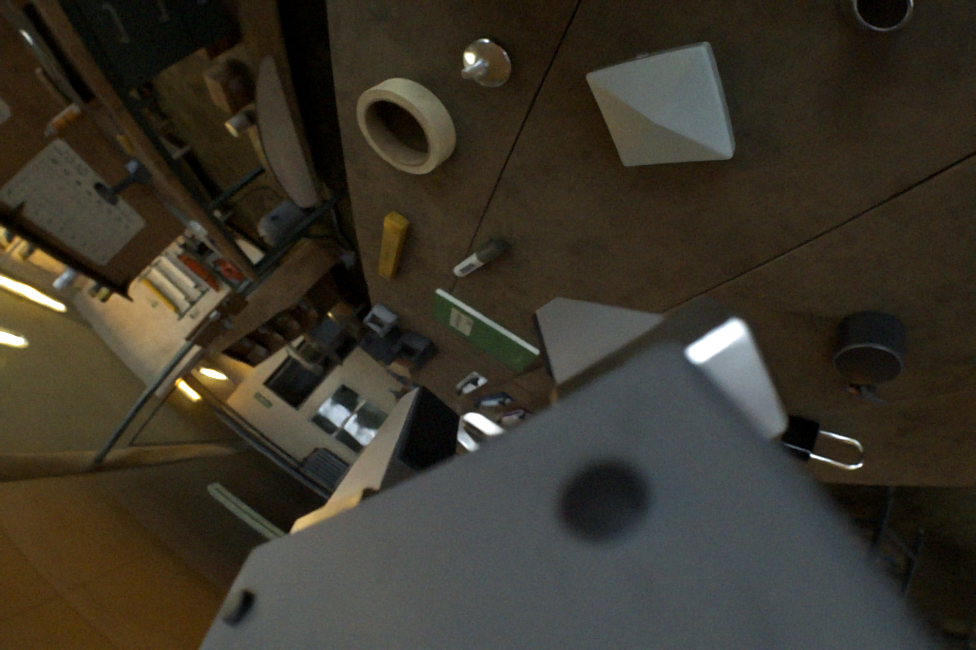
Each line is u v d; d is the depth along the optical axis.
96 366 3.866
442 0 0.185
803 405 0.315
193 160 3.642
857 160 0.130
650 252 0.294
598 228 0.308
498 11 0.177
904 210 0.128
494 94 0.242
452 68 0.237
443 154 0.308
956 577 1.326
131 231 1.663
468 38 0.206
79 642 0.919
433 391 1.815
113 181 1.351
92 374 3.606
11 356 2.304
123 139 0.830
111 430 3.006
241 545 3.035
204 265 5.134
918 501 1.202
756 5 0.102
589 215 0.301
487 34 0.197
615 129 0.199
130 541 1.921
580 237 0.332
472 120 0.277
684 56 0.137
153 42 0.647
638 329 0.056
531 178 0.302
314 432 6.704
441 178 0.371
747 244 0.225
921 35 0.063
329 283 4.095
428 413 0.100
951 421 0.184
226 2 0.927
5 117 0.672
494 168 0.316
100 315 4.929
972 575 1.161
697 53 0.132
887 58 0.082
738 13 0.111
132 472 2.715
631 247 0.303
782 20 0.101
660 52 0.149
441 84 0.257
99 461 2.390
